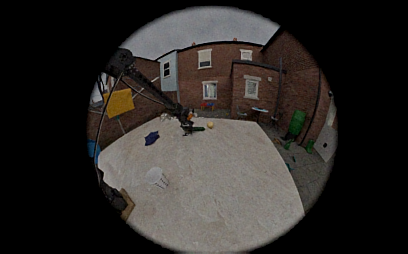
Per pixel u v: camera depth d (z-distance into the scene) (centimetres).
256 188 19.2
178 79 501.4
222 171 28.0
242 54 318.4
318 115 67.7
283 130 232.3
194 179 24.6
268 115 283.4
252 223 8.6
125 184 13.5
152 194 15.6
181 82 512.7
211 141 47.7
